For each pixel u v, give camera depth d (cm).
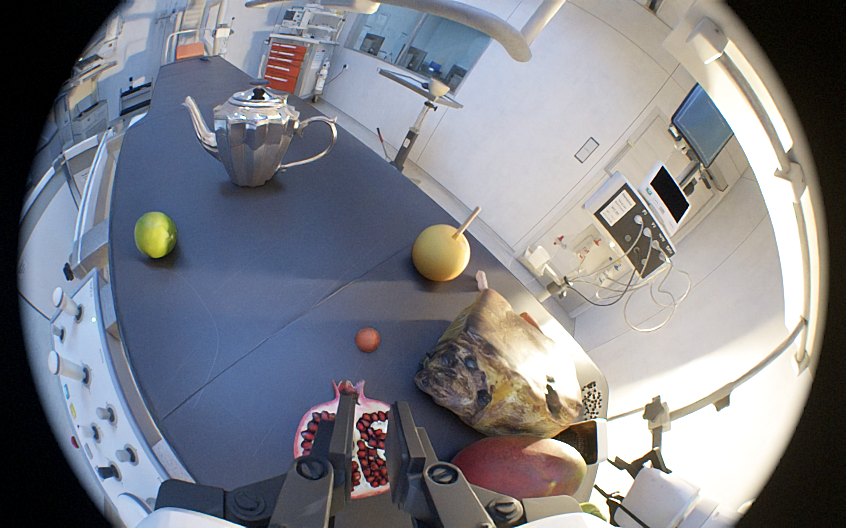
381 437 15.1
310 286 25.8
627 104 104.2
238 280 21.3
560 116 144.9
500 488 11.8
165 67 36.3
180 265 17.7
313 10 140.8
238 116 19.0
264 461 12.6
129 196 15.0
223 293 19.6
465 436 22.8
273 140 24.6
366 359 23.9
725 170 62.6
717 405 13.3
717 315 55.8
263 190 30.1
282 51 160.8
